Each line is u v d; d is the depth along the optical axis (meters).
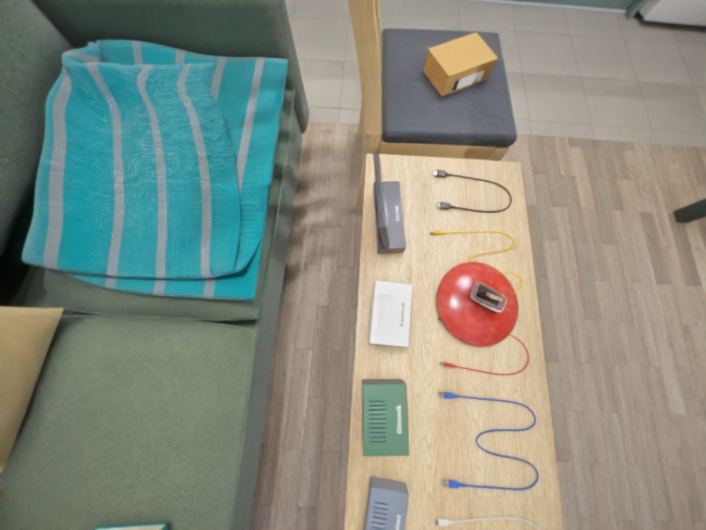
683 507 0.854
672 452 0.898
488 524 0.491
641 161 1.219
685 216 1.102
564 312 1.023
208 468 0.505
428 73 0.720
